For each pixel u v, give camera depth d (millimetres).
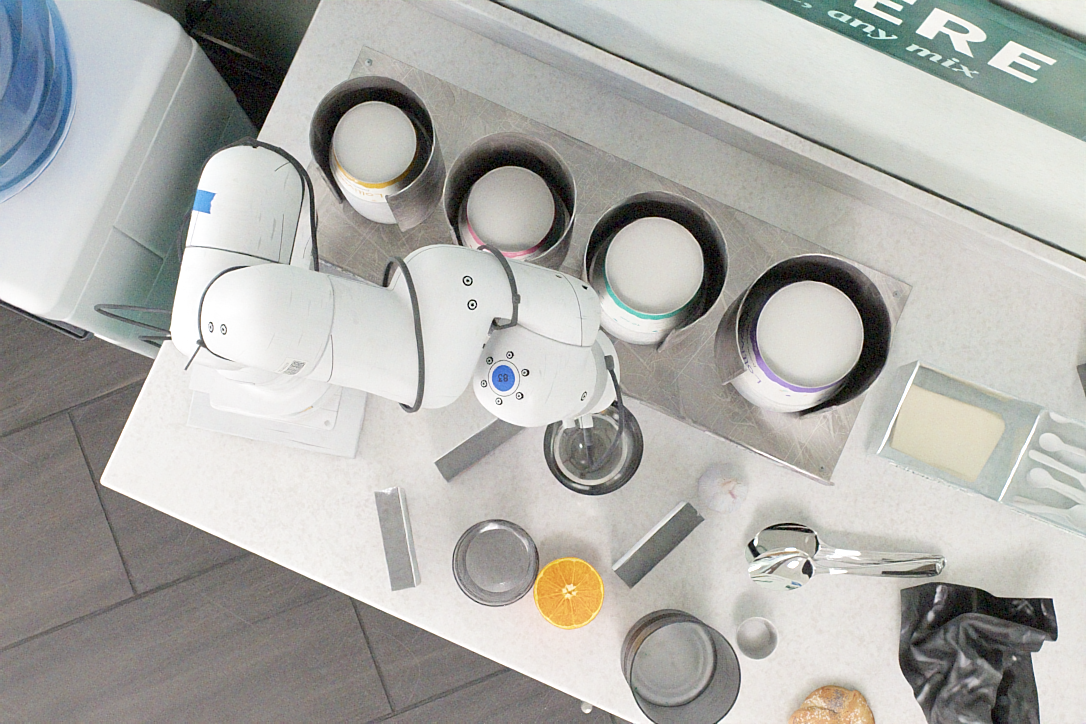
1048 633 1761
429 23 1859
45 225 1761
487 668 2701
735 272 1837
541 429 1828
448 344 1325
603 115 1853
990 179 1641
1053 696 1810
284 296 1267
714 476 1788
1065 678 1812
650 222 1675
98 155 1766
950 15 1245
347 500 1822
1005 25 1220
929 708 1798
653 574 1818
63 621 2704
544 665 1810
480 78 1855
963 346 1836
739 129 1771
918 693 1804
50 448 2723
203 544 2713
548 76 1856
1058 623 1816
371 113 1680
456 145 1846
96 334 2097
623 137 1851
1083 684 1811
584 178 1844
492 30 1815
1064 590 1818
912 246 1844
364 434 1827
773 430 1825
